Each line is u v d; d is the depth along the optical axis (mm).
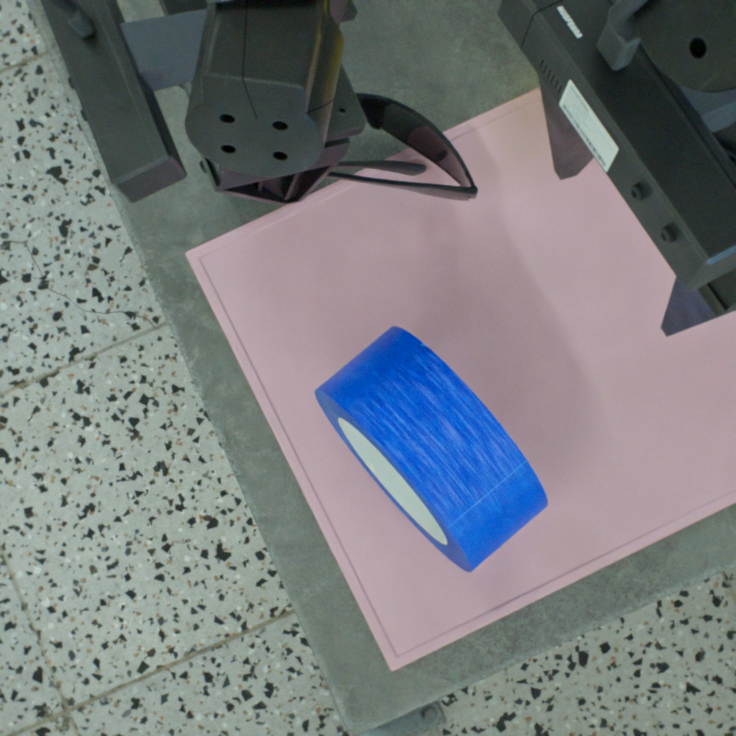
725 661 1887
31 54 2012
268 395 1080
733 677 1884
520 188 1103
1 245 1971
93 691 1882
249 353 1084
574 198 1102
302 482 1070
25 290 1961
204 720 1876
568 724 1875
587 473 1071
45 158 1989
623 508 1067
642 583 1061
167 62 944
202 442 1930
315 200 1102
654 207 693
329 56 883
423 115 1114
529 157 1107
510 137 1110
